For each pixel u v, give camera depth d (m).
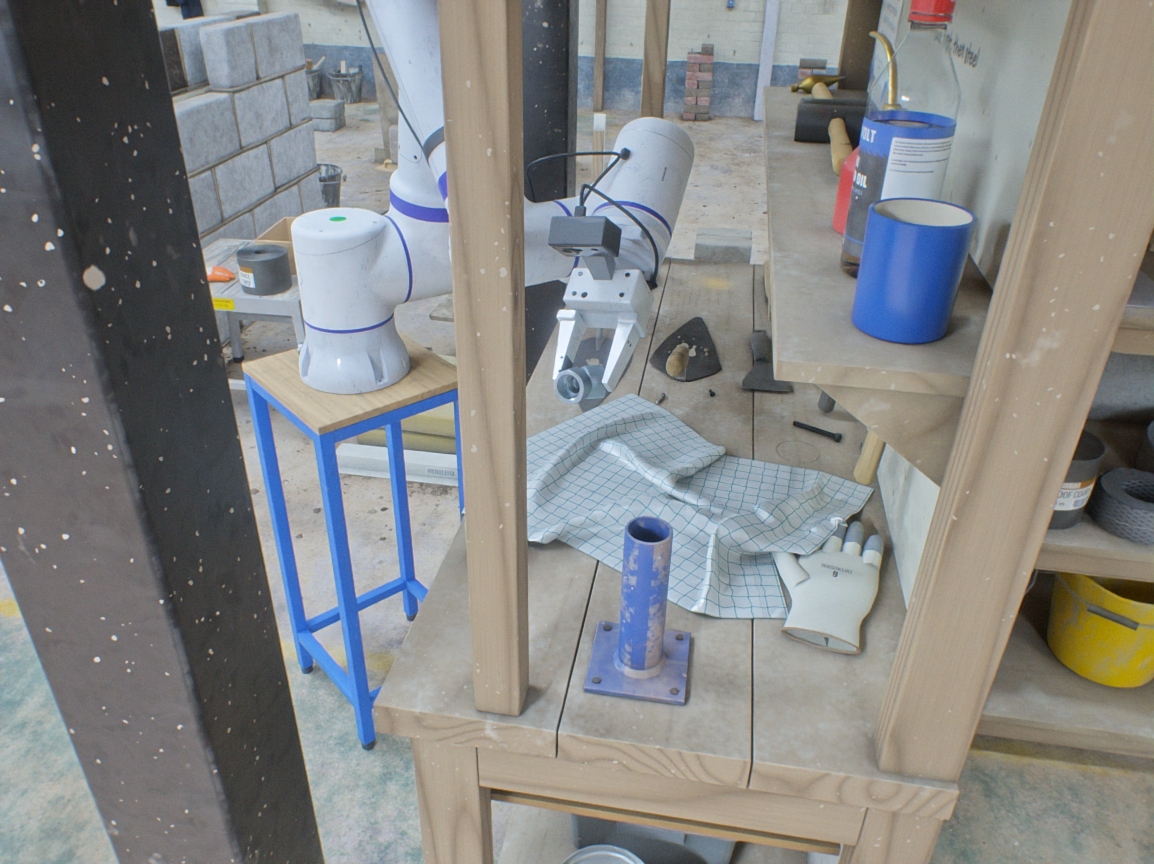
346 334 1.550
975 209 0.901
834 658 0.942
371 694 1.848
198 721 0.689
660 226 1.047
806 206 1.040
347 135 6.903
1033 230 0.562
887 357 0.689
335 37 8.082
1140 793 1.830
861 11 1.668
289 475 2.790
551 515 1.150
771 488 1.213
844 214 0.935
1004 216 0.806
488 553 0.768
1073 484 1.608
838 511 1.143
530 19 1.856
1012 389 0.616
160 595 0.625
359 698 1.805
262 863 0.818
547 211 1.127
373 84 8.234
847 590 1.000
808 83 1.676
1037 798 1.816
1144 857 1.705
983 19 0.945
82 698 0.697
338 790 1.802
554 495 1.187
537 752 0.870
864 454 1.051
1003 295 0.604
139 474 0.579
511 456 0.714
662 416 1.378
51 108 0.471
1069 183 0.544
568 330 1.034
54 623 0.658
